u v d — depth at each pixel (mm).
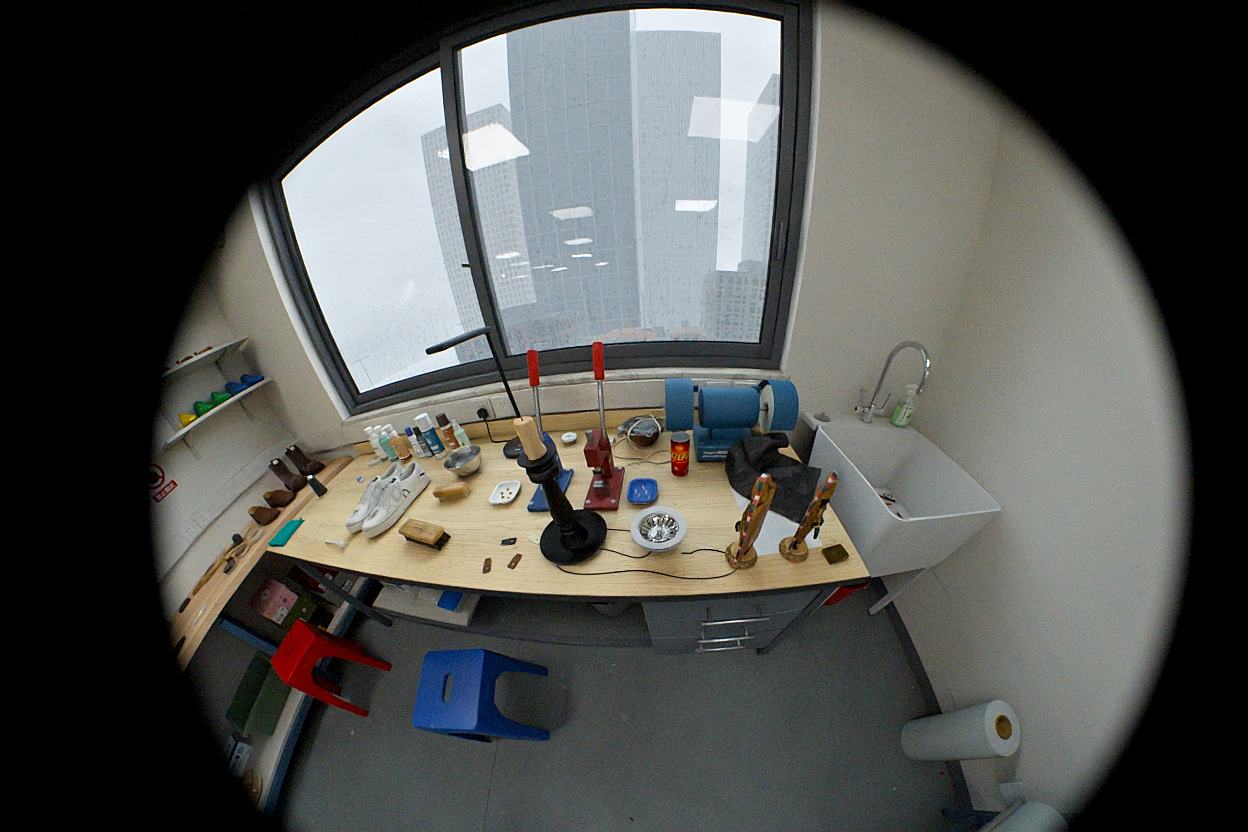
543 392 858
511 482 704
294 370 596
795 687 925
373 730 615
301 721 426
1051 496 395
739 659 1038
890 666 922
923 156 305
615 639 964
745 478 676
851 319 719
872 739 708
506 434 962
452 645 1014
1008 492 545
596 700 909
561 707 876
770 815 567
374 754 540
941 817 389
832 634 1084
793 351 813
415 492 675
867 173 393
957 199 361
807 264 614
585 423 953
